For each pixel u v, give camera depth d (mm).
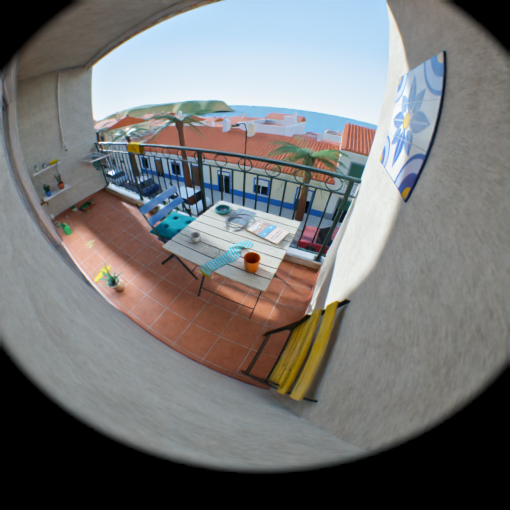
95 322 271
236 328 1132
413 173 359
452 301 122
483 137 113
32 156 1122
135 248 1696
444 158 230
